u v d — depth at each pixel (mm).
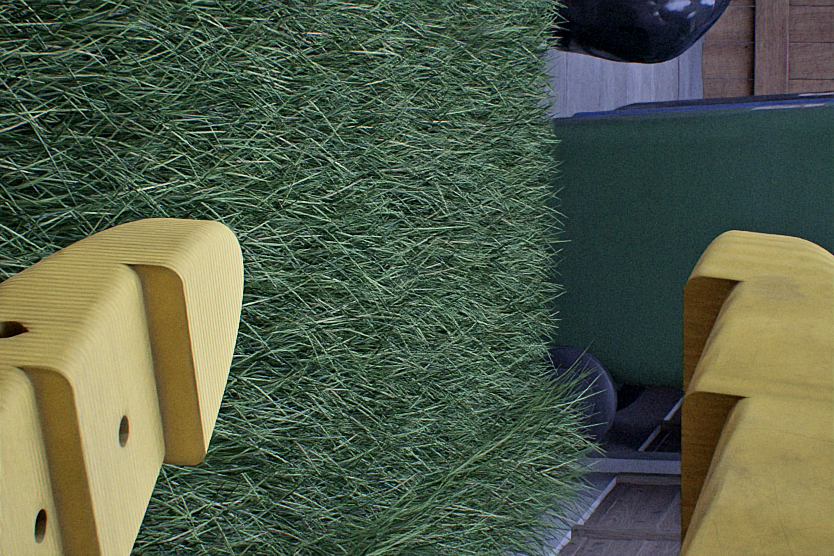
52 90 2164
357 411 3297
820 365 104
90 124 2315
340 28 3134
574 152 4599
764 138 4500
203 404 120
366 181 3101
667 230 4565
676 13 4576
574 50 4739
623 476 4966
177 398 119
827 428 100
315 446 3040
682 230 4557
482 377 3973
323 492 3156
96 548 112
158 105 2445
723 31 7277
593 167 4592
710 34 7285
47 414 108
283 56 2791
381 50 3241
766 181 4506
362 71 3188
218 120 2570
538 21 4383
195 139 2486
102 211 2235
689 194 4547
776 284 111
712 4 4612
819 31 7218
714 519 95
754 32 7258
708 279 112
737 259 114
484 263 4037
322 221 2928
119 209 2329
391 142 3302
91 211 2316
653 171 4561
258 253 2840
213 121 2637
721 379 103
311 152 2984
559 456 4344
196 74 2440
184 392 119
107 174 2261
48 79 2161
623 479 4966
